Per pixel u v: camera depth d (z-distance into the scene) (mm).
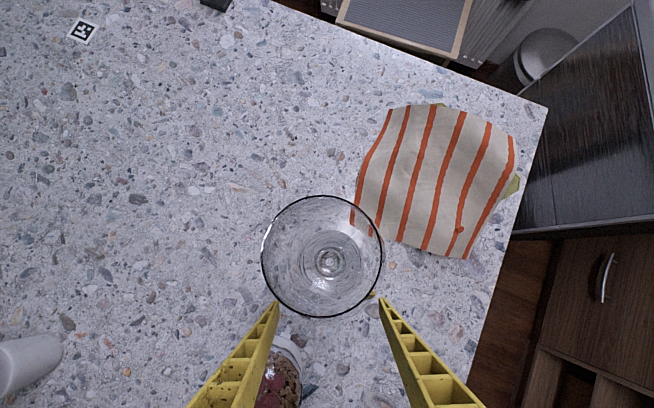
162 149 549
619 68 566
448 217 497
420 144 489
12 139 543
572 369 1127
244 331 500
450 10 933
